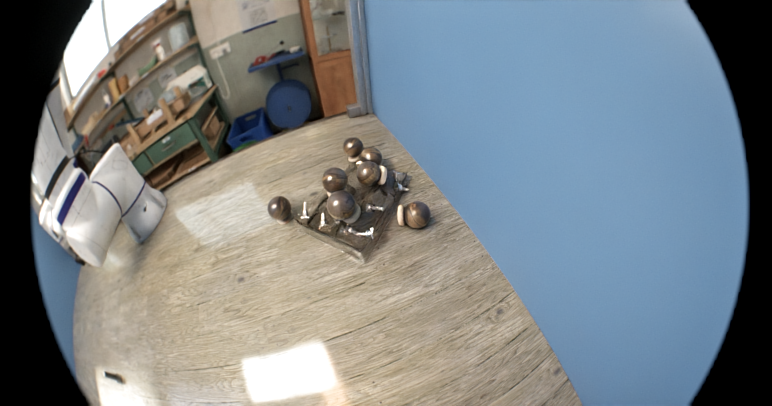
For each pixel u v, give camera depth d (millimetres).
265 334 272
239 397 195
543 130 179
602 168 128
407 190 440
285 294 317
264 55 1268
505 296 302
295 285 328
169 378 172
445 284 324
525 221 248
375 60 496
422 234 385
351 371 244
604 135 116
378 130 608
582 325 174
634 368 81
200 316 274
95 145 595
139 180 352
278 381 225
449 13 212
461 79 261
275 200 374
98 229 172
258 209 436
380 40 423
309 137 607
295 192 463
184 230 401
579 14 80
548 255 221
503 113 221
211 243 379
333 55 1337
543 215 216
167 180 1029
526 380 210
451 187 402
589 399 138
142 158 790
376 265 350
